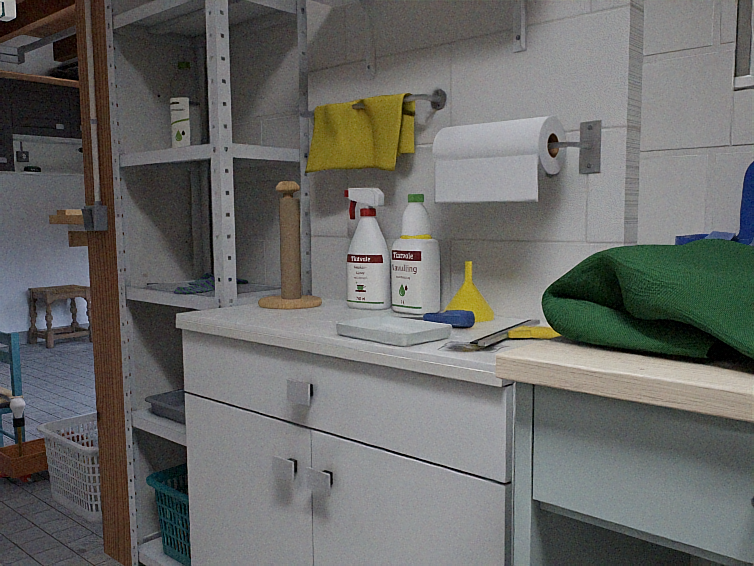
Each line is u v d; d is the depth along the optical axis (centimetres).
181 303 175.4
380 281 149.7
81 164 613.6
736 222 115.4
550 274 132.1
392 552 113.5
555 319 83.7
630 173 122.5
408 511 110.4
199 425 148.1
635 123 122.7
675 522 68.9
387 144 147.1
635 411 70.6
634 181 124.0
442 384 103.7
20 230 580.7
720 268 77.9
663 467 69.2
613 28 120.2
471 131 127.8
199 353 145.7
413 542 110.2
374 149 154.3
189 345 148.0
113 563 214.5
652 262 75.7
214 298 165.8
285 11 180.6
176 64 206.9
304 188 178.8
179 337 213.6
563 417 76.1
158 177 204.9
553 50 127.8
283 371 128.0
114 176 191.4
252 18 188.1
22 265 583.6
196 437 149.2
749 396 60.8
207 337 143.3
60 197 603.3
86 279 625.0
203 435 147.4
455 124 143.5
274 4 168.4
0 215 568.4
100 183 202.6
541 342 84.3
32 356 534.1
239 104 199.4
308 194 180.0
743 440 64.1
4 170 534.9
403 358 106.6
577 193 127.1
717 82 115.5
